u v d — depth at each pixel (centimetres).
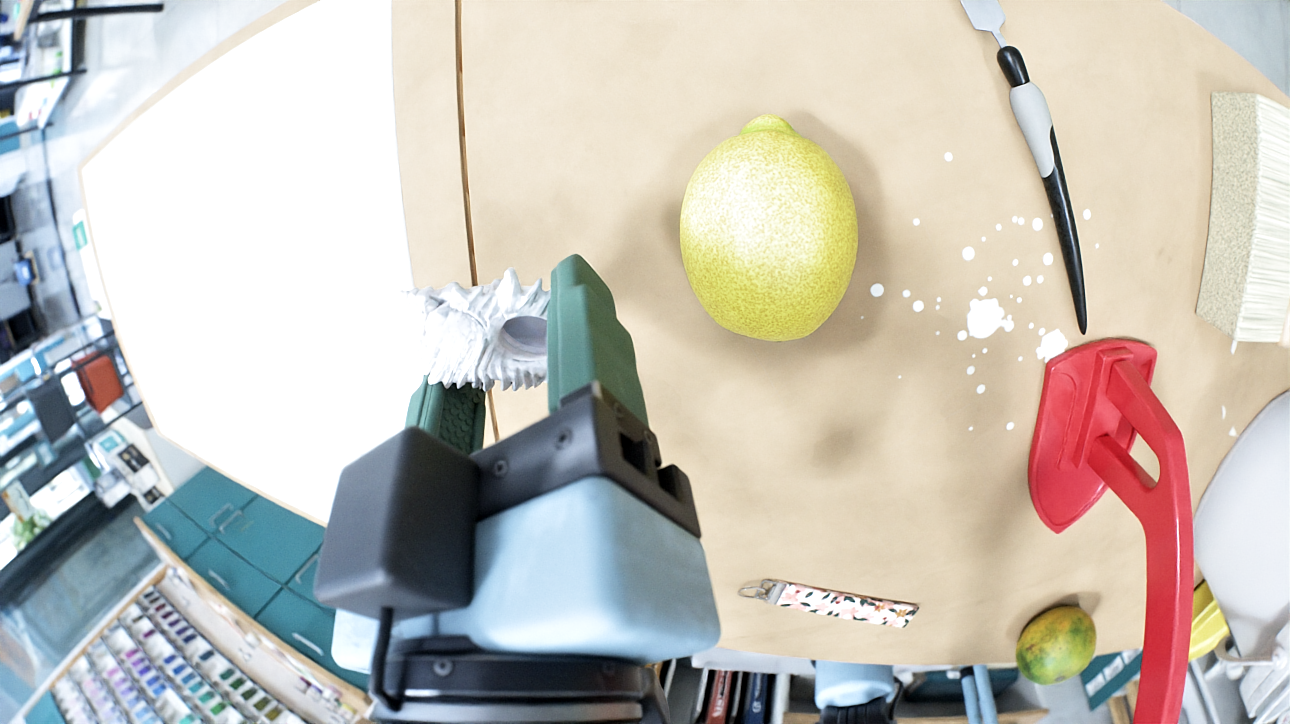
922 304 20.7
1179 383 15.9
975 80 14.9
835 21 15.9
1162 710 7.5
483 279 27.5
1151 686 9.0
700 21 17.7
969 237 18.5
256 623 125.9
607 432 9.5
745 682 140.4
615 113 21.0
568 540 7.8
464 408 17.6
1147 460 18.7
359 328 32.5
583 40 19.5
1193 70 8.2
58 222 222.9
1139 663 83.6
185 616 153.5
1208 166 10.1
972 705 38.9
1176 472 10.9
